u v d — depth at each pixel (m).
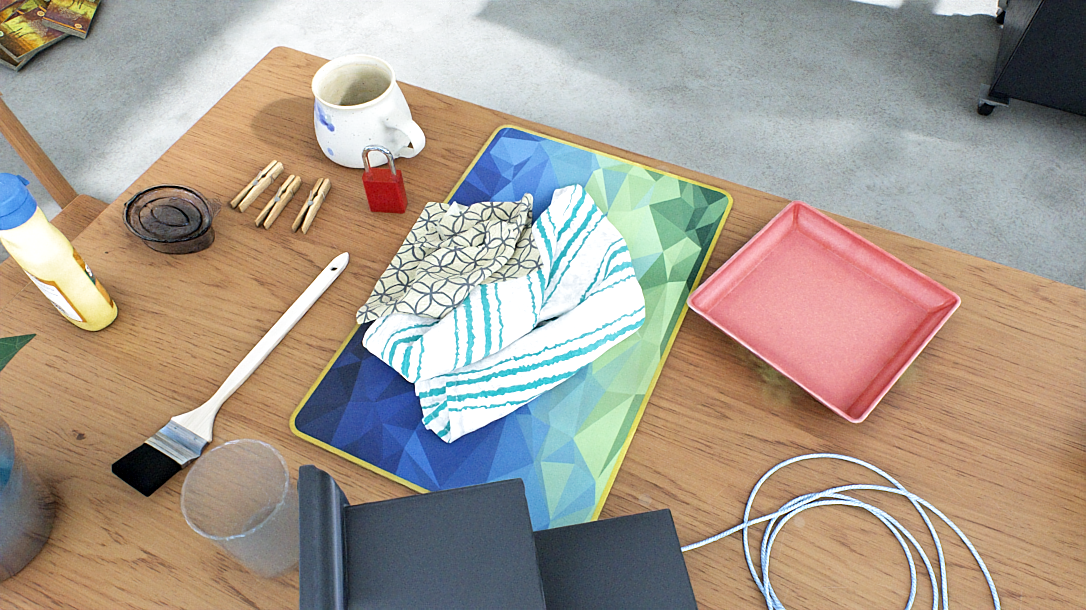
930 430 0.675
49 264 0.669
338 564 0.394
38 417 0.698
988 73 2.069
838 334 0.723
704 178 0.854
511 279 0.742
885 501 0.639
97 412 0.700
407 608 0.392
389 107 0.831
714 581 0.605
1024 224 1.764
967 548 0.616
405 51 2.165
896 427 0.678
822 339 0.720
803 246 0.784
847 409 0.678
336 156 0.859
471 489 0.426
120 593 0.607
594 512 0.635
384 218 0.828
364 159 0.781
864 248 0.761
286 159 0.882
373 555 0.407
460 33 2.207
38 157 1.163
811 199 1.819
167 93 2.079
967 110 1.986
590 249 0.771
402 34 2.209
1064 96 1.808
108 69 2.143
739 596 0.598
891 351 0.711
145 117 2.025
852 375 0.697
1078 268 1.689
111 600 0.604
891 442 0.669
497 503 0.421
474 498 0.423
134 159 1.936
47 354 0.736
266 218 0.830
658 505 0.641
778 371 0.683
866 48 2.138
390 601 0.394
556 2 2.285
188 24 2.255
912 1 2.259
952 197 1.815
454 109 0.926
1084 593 0.594
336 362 0.722
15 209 0.634
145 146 1.962
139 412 0.699
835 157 1.897
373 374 0.714
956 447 0.666
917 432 0.674
